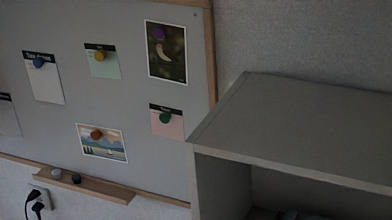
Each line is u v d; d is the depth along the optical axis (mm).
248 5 1221
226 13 1254
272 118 1120
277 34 1226
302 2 1166
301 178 1342
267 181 1390
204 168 1136
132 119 1518
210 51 1299
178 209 1635
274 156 1020
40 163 1779
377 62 1161
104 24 1399
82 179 1713
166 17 1311
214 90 1349
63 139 1679
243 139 1069
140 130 1526
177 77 1382
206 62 1319
